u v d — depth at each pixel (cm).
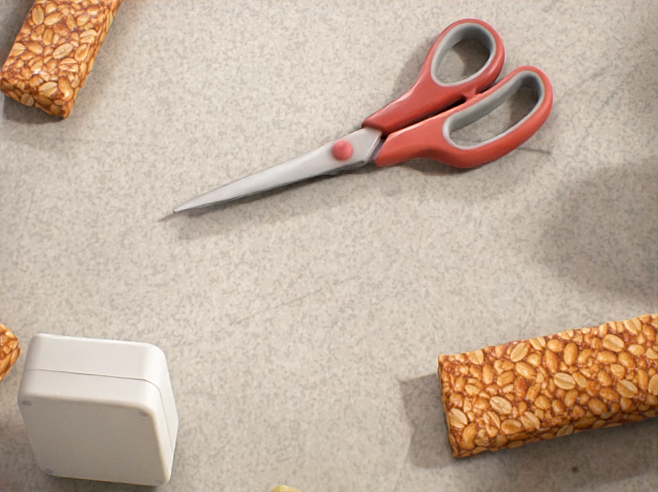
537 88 102.3
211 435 94.5
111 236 100.5
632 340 93.9
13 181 102.5
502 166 101.1
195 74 105.2
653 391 92.5
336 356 96.2
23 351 97.5
